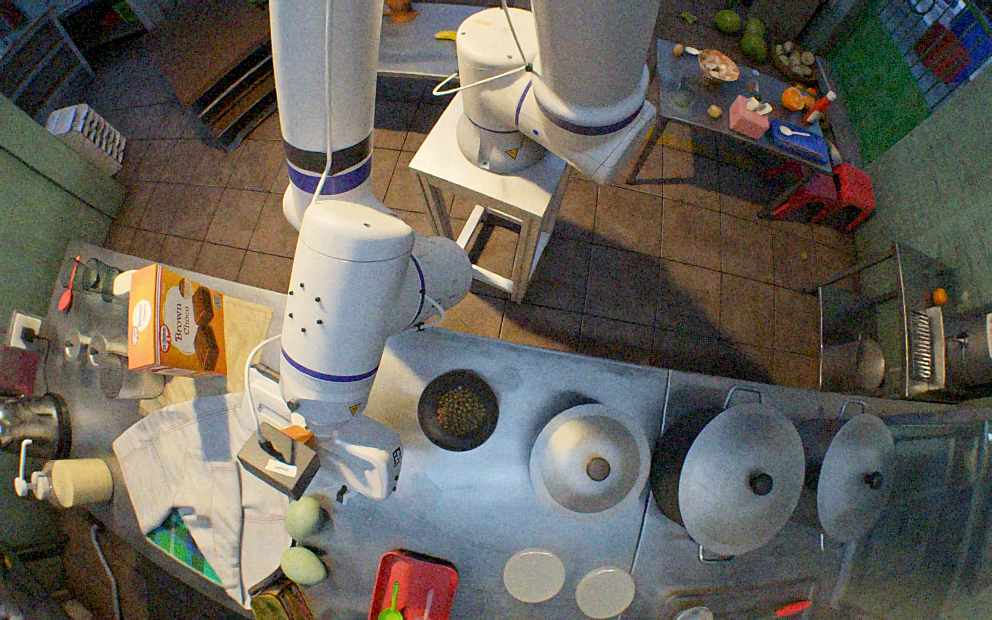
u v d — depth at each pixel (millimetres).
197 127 1761
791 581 477
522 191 770
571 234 1577
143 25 1807
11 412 371
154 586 1100
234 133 1735
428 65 1202
